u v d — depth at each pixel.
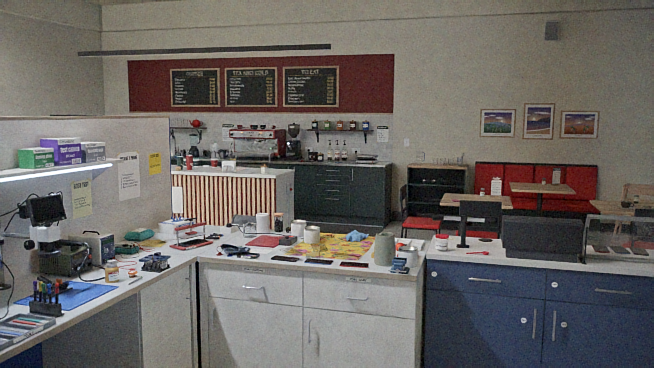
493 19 7.530
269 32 8.480
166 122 3.718
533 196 7.592
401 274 2.658
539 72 7.450
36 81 8.042
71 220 2.892
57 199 2.344
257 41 8.555
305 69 8.349
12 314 2.107
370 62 8.076
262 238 3.350
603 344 2.716
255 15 8.363
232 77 8.711
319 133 8.446
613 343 2.702
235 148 8.498
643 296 2.636
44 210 2.266
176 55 8.989
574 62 7.311
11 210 2.519
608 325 2.698
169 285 2.759
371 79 8.104
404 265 2.645
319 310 2.827
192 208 6.551
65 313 2.120
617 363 2.709
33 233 2.296
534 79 7.479
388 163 7.875
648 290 2.626
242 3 8.398
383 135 8.163
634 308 2.659
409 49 7.906
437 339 2.956
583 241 2.739
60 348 2.701
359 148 8.258
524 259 2.785
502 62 7.569
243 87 8.679
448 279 2.897
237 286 2.947
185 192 6.527
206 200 6.460
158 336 2.683
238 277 2.938
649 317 2.640
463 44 7.685
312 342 2.862
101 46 9.365
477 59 7.657
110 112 9.496
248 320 2.955
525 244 2.776
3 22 7.450
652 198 7.254
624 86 7.178
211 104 8.878
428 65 7.858
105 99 9.491
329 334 2.829
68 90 8.668
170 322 2.783
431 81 7.875
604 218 2.618
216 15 8.546
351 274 2.729
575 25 7.250
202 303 3.027
